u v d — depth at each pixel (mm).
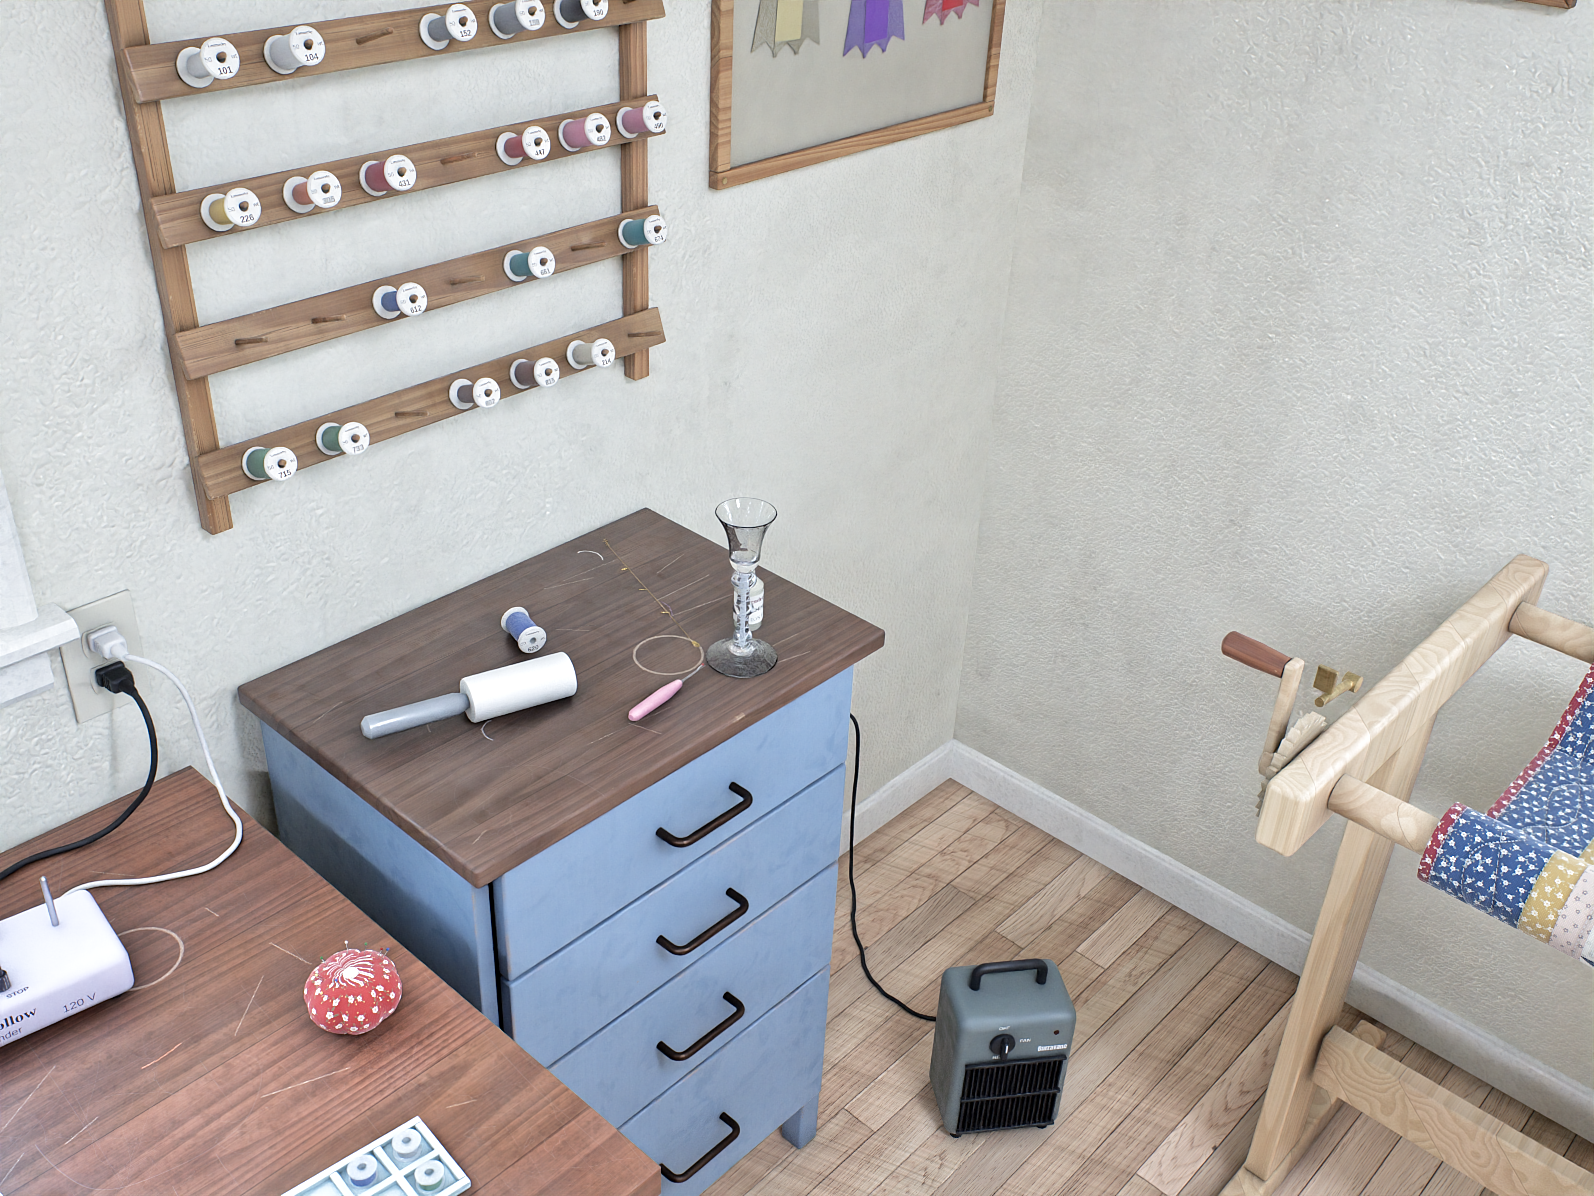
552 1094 1180
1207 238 2044
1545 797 1574
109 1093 1162
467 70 1447
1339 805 1459
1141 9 1989
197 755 1521
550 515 1758
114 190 1244
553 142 1504
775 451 2024
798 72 1765
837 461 2138
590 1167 1126
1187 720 2361
